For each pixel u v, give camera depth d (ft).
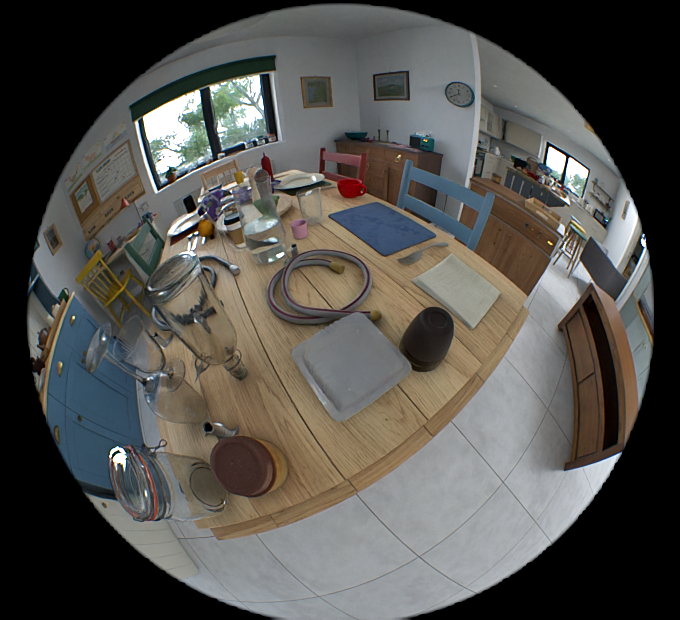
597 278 3.305
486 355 1.066
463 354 1.090
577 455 1.258
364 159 2.624
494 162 9.842
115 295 3.521
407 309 1.317
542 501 1.206
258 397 1.012
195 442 0.820
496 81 2.645
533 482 1.654
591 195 4.408
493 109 7.423
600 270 3.053
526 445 2.247
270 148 5.599
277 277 1.515
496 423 2.719
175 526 1.358
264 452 0.664
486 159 9.176
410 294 1.397
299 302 1.402
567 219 7.370
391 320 1.273
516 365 3.341
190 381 1.058
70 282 1.958
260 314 1.359
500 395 3.033
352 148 6.113
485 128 7.876
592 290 2.223
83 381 1.415
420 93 3.433
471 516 1.693
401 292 1.408
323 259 1.578
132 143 2.120
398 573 1.142
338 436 0.881
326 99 4.847
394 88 3.853
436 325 0.872
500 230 3.540
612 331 1.375
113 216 3.260
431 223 6.805
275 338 1.238
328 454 0.827
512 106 4.933
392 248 1.697
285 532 1.851
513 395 2.966
